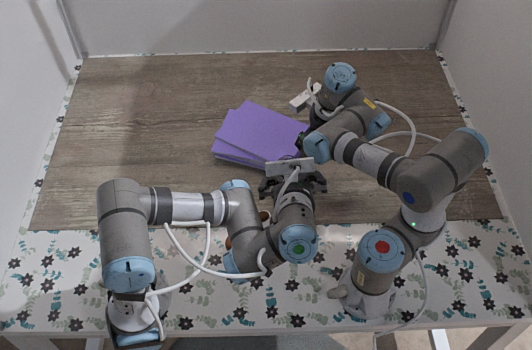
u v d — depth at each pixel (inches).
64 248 46.04
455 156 30.52
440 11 60.89
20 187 48.00
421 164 30.32
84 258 45.33
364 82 60.54
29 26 50.60
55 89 57.28
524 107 44.64
